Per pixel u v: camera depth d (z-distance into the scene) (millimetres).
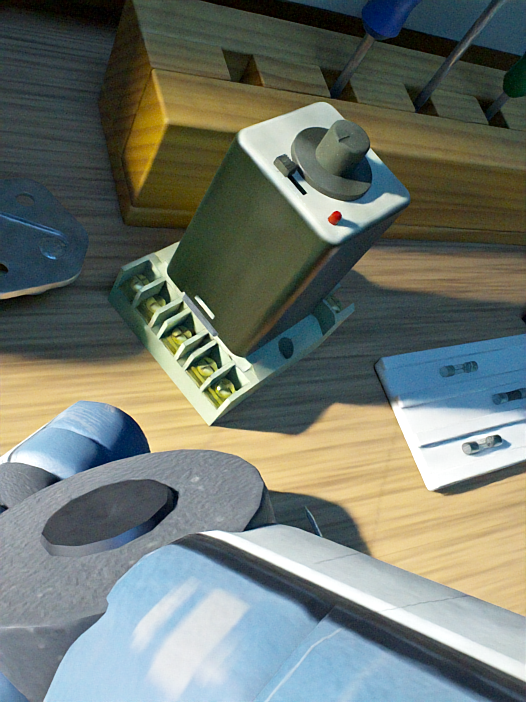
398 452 280
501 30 367
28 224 221
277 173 184
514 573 276
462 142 302
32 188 227
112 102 279
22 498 79
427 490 277
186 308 243
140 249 273
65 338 240
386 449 278
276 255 196
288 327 246
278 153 188
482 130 315
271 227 192
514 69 307
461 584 263
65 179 273
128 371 245
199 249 218
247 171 188
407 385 294
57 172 273
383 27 251
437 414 293
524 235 379
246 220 197
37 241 219
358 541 252
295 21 371
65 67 303
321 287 221
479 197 328
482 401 309
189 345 237
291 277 196
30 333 235
